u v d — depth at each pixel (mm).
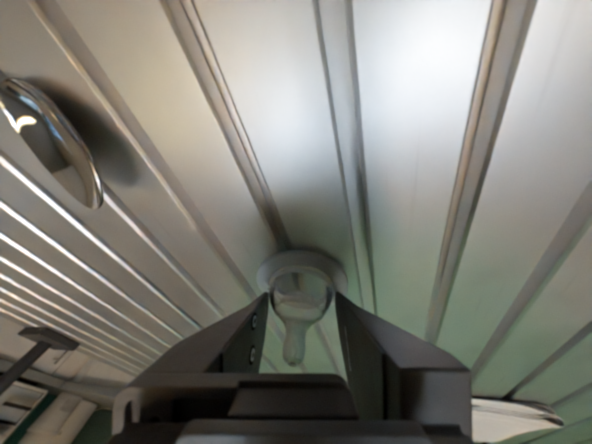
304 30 61
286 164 89
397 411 56
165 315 214
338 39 70
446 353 62
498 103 67
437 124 71
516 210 87
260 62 68
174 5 66
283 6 59
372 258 118
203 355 62
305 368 280
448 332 156
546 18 53
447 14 55
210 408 51
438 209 92
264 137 83
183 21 69
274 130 81
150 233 140
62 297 223
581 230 90
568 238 96
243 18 61
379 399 66
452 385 55
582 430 257
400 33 59
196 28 73
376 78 66
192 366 57
